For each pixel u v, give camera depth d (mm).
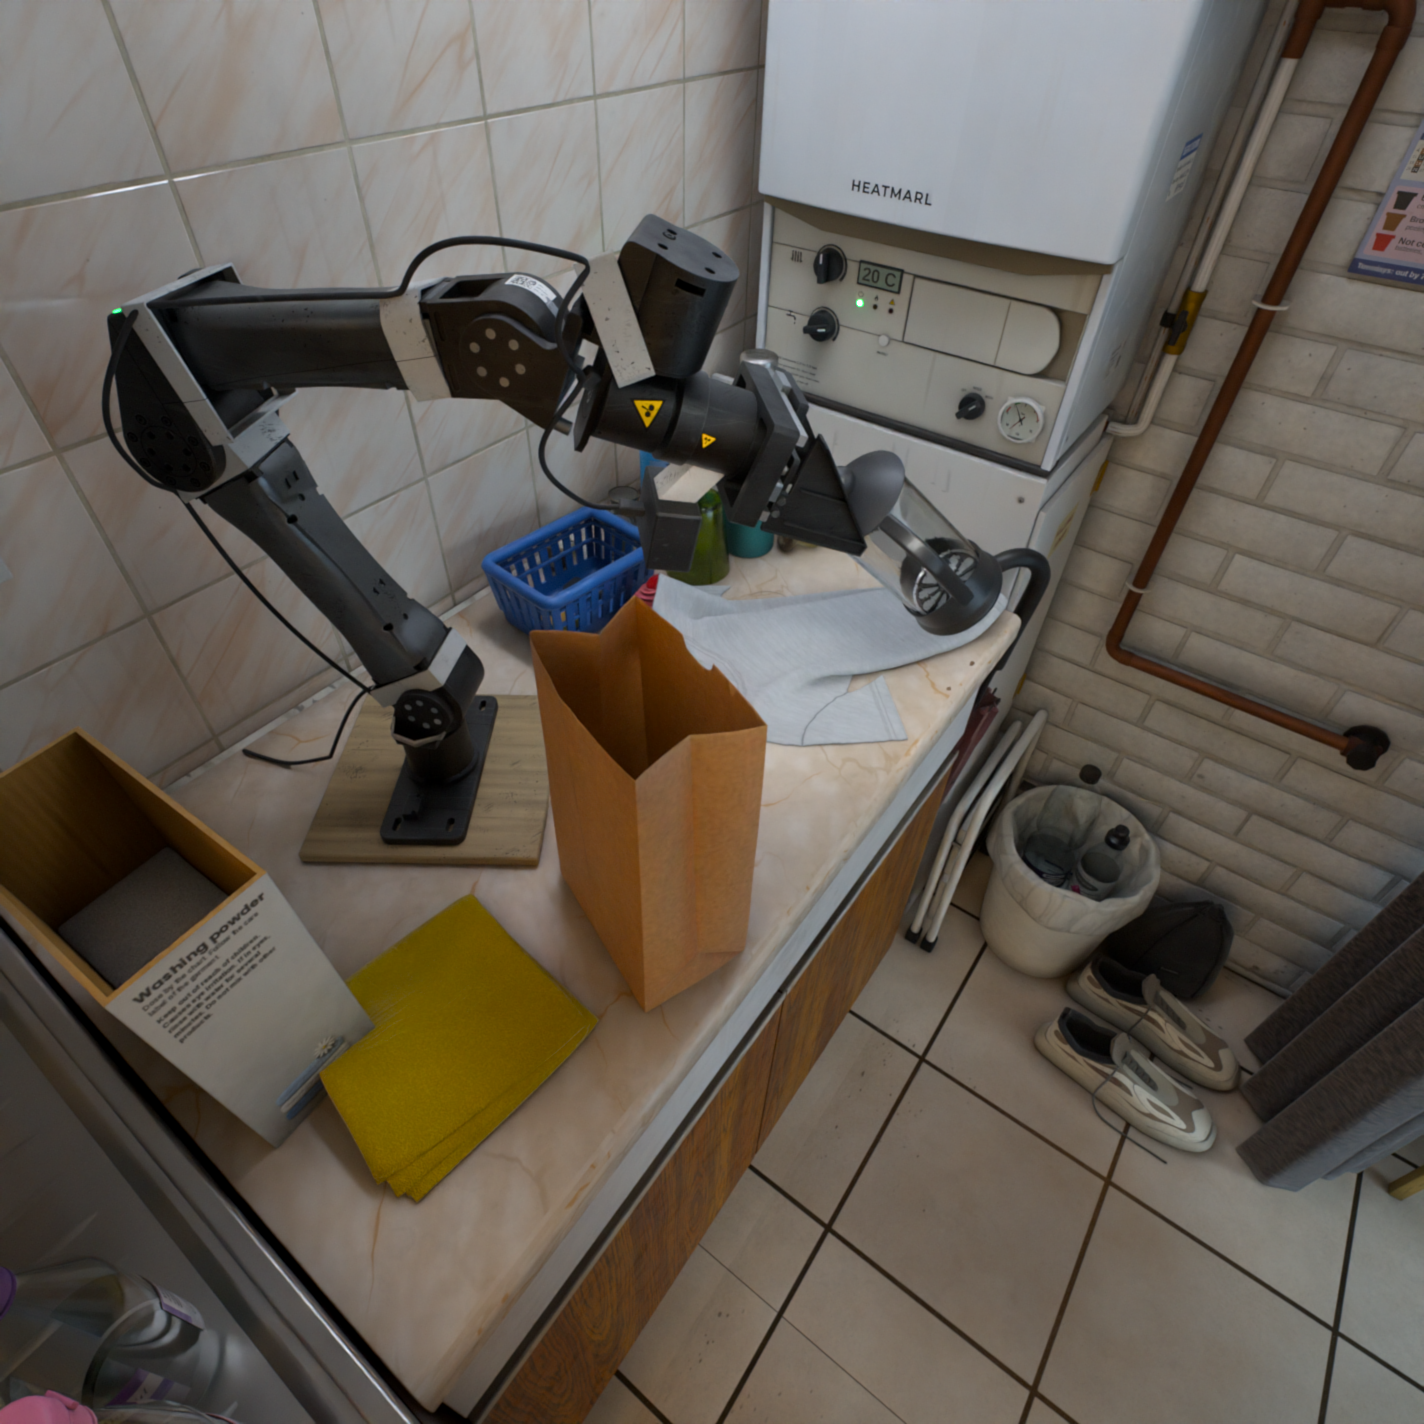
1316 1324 1266
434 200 774
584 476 1113
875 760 858
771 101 962
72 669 693
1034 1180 1401
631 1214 807
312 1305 504
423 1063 610
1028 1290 1290
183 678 777
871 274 1031
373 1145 567
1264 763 1400
